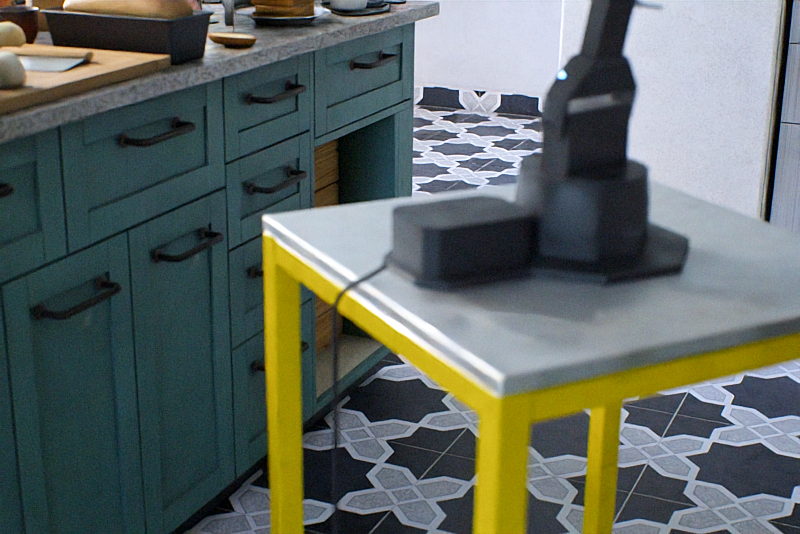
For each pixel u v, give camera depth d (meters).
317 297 2.883
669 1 3.720
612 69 1.145
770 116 3.708
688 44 3.733
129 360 2.004
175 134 1.955
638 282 1.126
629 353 0.971
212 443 2.295
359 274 1.137
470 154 5.314
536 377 0.935
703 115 3.776
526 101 6.061
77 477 1.929
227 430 2.327
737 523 2.427
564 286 1.113
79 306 1.797
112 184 1.907
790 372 3.136
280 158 2.366
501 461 0.943
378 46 2.692
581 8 3.835
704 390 3.026
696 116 3.785
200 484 2.263
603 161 1.184
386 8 2.727
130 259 1.968
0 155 1.660
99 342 1.933
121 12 2.010
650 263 1.149
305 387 2.601
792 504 2.499
